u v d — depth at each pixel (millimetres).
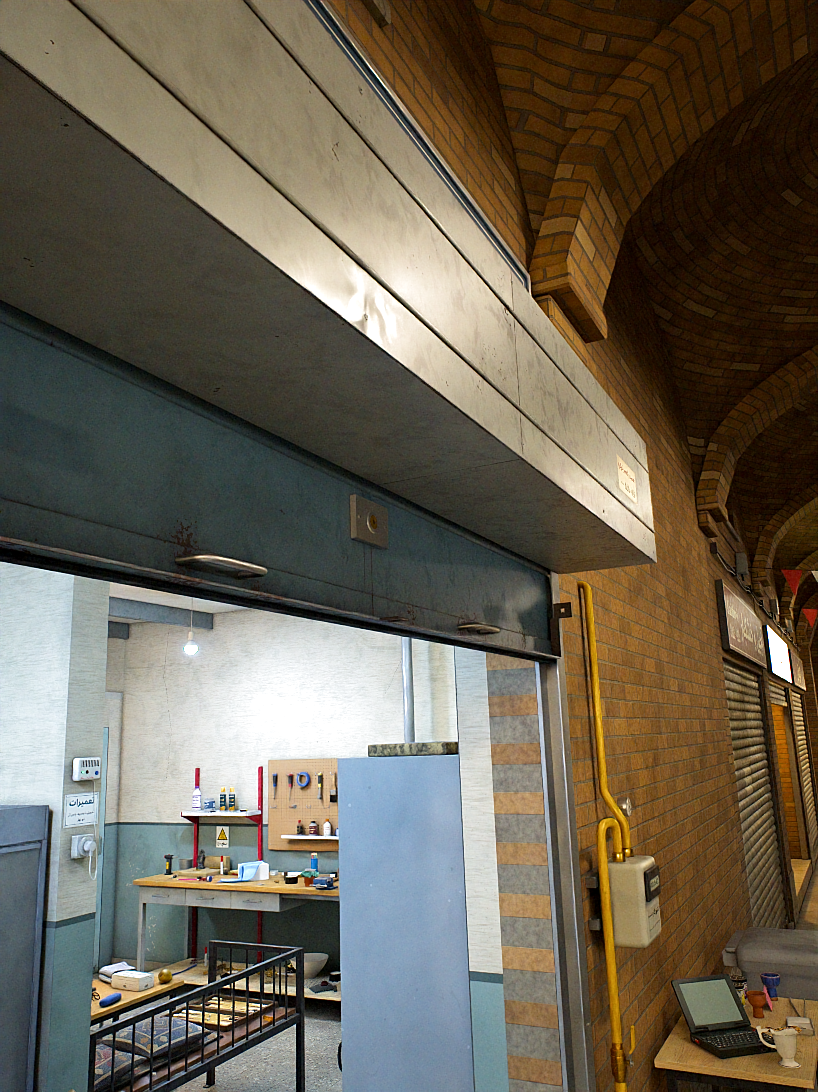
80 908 3467
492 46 2916
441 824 2622
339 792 2800
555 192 2993
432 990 2544
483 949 2431
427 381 1167
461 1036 2481
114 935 7596
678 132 3166
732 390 6019
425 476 1579
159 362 1073
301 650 7243
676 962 3632
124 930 7556
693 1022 3182
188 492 1177
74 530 982
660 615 4311
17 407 944
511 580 2286
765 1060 2959
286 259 884
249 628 7528
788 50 3080
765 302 5600
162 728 7768
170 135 741
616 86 2959
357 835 2743
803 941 4077
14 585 3808
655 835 3594
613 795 3092
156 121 727
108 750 7818
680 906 3845
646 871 2655
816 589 15024
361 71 1897
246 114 852
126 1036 4044
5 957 3200
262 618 7484
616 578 3569
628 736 3402
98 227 791
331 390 1177
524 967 2371
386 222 1115
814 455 8700
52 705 3572
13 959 3227
